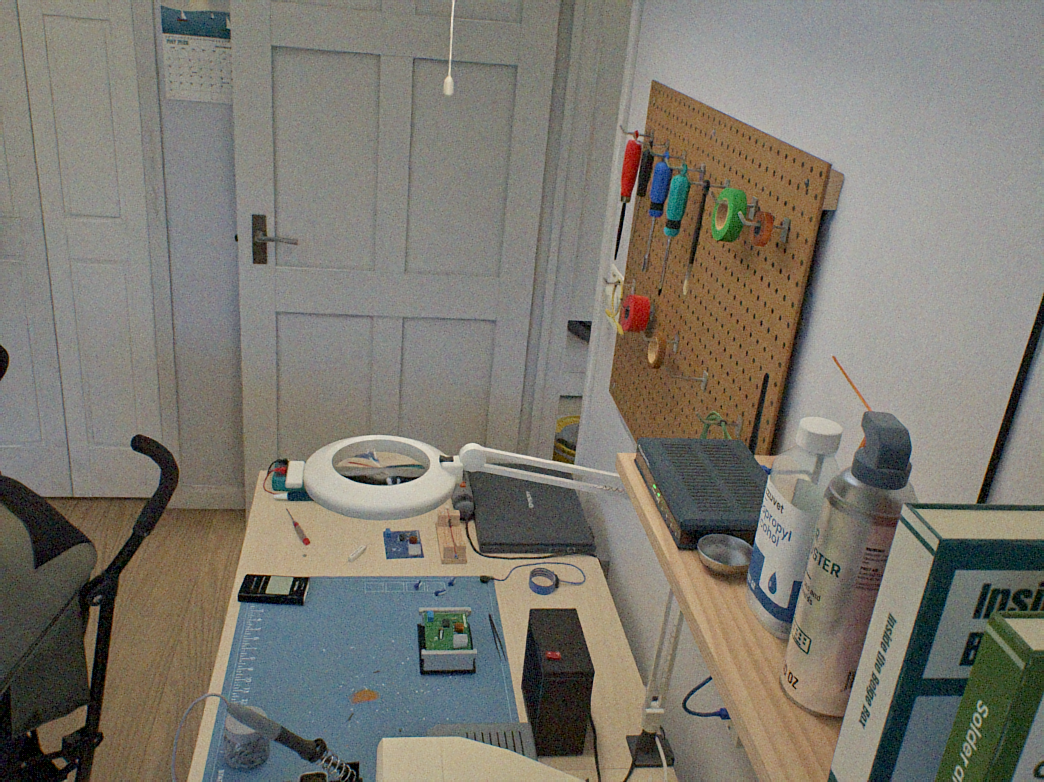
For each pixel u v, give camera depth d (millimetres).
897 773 606
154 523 1789
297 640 1661
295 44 2704
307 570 1851
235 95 2738
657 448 1065
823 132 1130
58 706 1762
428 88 2807
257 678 1569
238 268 3083
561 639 1471
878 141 1008
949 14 893
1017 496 780
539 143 2896
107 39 2812
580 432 2287
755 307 1253
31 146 2897
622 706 1584
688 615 864
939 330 890
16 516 1696
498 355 3157
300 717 1498
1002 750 492
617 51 2914
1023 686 476
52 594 1684
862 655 615
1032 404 766
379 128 2822
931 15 922
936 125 906
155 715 2494
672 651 1417
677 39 1686
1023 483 774
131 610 2864
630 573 1881
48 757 1822
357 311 3038
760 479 1019
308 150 2836
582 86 2889
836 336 1083
